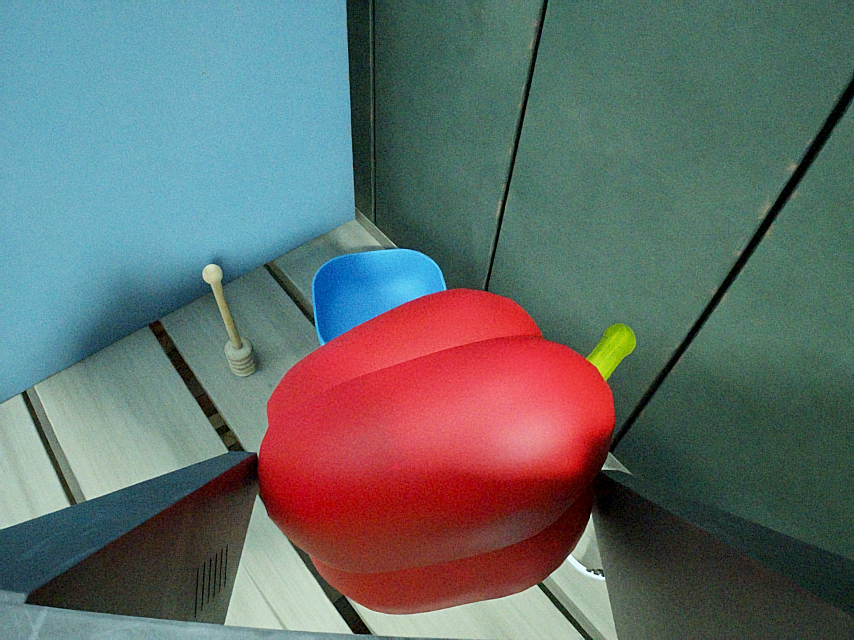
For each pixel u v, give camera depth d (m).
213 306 0.485
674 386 0.371
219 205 0.438
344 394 0.136
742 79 0.243
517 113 0.364
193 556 0.105
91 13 0.293
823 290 0.261
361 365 0.141
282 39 0.379
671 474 0.417
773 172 0.253
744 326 0.306
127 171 0.370
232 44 0.359
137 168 0.373
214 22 0.342
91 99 0.324
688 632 0.096
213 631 0.050
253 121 0.408
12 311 0.379
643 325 0.367
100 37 0.305
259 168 0.440
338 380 0.141
